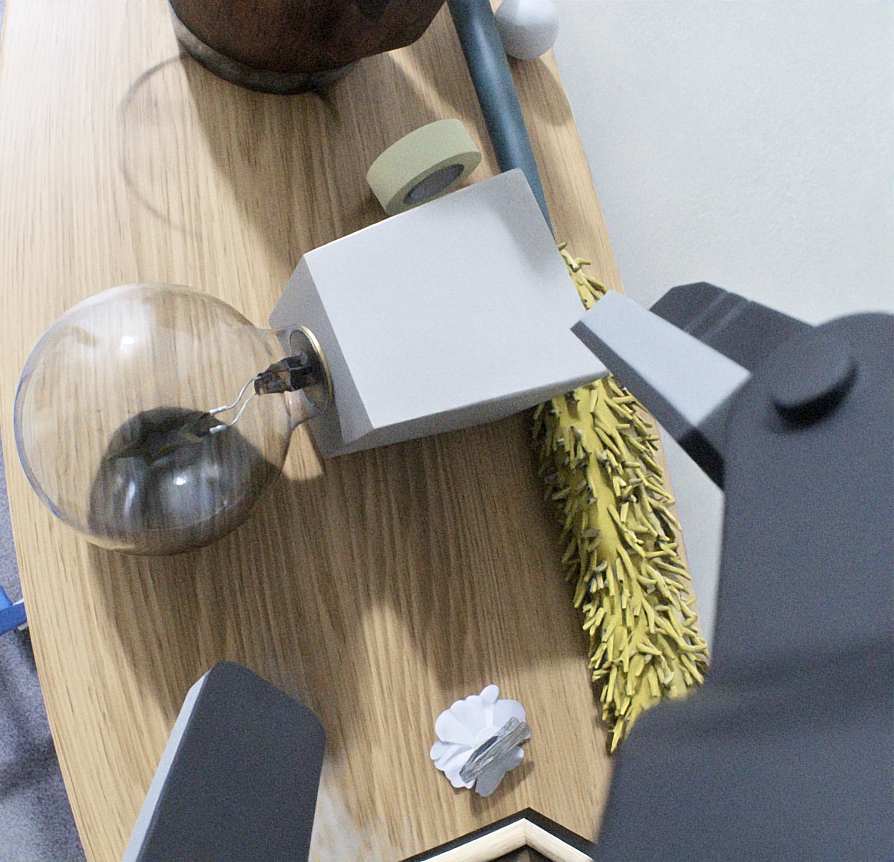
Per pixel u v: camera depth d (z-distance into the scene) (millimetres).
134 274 261
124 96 271
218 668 90
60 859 789
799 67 273
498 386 227
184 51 289
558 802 298
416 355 219
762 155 303
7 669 821
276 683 254
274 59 270
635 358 54
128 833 216
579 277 324
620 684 295
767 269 313
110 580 235
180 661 240
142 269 263
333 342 214
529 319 235
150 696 232
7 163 243
